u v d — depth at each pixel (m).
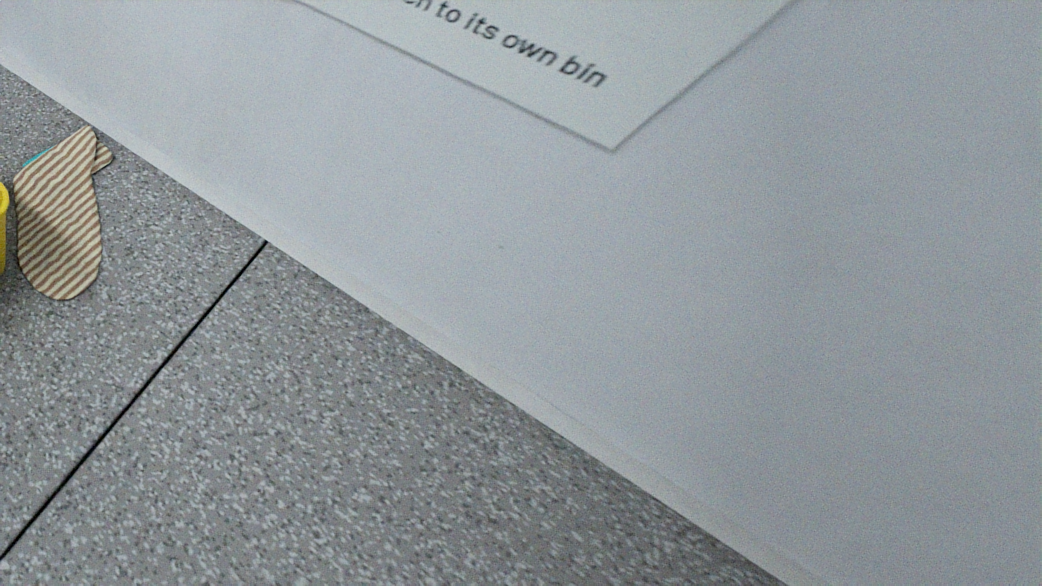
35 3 0.482
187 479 0.358
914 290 0.223
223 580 0.329
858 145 0.208
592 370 0.343
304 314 0.420
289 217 0.438
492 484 0.359
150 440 0.371
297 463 0.364
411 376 0.396
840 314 0.243
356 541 0.341
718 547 0.341
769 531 0.332
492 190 0.314
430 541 0.341
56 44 0.499
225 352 0.404
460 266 0.360
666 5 0.217
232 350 0.404
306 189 0.407
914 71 0.188
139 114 0.483
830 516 0.302
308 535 0.342
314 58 0.336
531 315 0.348
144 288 0.430
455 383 0.394
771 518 0.326
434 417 0.381
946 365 0.230
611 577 0.333
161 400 0.385
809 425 0.280
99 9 0.434
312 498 0.353
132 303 0.423
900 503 0.275
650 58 0.230
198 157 0.466
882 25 0.187
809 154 0.218
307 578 0.330
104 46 0.457
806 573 0.330
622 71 0.239
